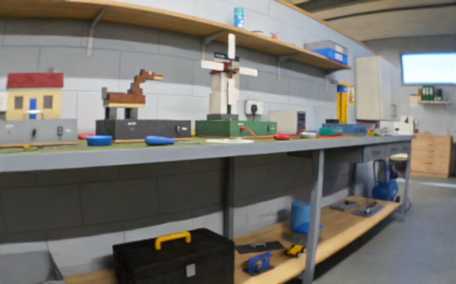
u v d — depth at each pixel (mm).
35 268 973
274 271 1448
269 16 2118
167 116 1624
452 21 4095
